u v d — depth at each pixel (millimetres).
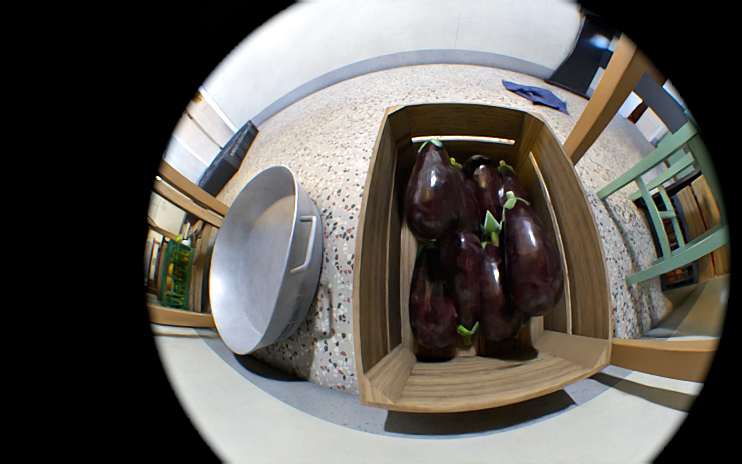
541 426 149
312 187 409
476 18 291
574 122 492
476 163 302
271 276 343
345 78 650
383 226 242
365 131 458
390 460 114
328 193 399
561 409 171
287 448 73
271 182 332
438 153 229
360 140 447
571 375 135
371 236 195
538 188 303
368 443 140
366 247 180
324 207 388
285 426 111
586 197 179
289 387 226
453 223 208
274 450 56
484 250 297
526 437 136
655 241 333
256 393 147
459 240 264
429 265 277
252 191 314
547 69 546
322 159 437
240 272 350
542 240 187
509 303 239
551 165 242
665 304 279
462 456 124
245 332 266
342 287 339
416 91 528
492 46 485
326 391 264
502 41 431
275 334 230
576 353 173
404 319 313
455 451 135
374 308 193
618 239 350
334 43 349
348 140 452
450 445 148
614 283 320
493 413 218
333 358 302
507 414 206
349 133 463
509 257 209
